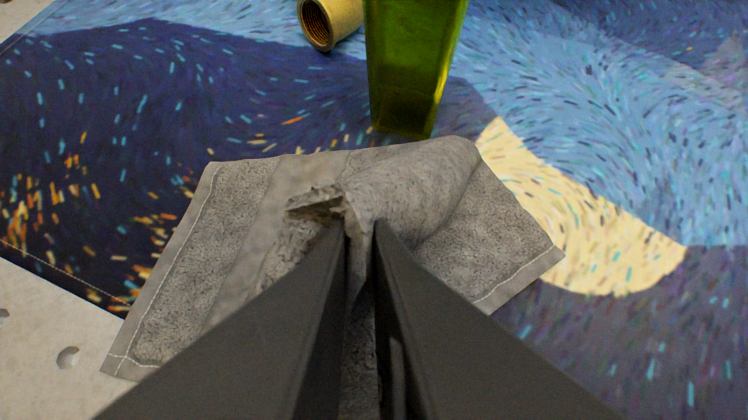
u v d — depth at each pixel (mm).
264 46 316
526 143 285
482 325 53
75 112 280
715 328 233
